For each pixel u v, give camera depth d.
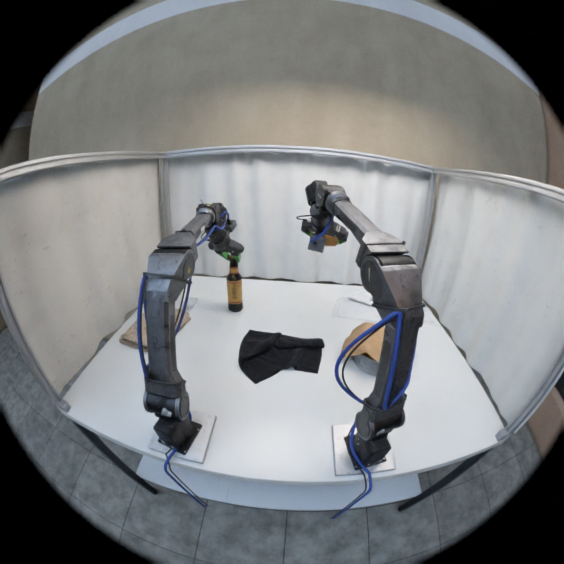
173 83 0.969
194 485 0.731
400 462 0.408
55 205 0.449
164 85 0.971
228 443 0.465
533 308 0.429
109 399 0.504
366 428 0.374
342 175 1.042
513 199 0.502
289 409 0.572
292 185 1.076
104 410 0.465
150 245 1.045
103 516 0.479
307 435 0.499
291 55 0.901
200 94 1.009
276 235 1.192
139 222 0.940
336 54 0.880
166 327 0.397
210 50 0.882
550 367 0.313
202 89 0.996
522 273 0.480
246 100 1.028
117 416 0.463
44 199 0.396
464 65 0.762
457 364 0.692
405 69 0.870
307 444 0.476
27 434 0.638
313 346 0.792
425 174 0.998
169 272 0.413
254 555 0.541
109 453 0.552
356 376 0.682
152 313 0.393
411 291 0.337
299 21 0.787
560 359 0.263
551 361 0.314
